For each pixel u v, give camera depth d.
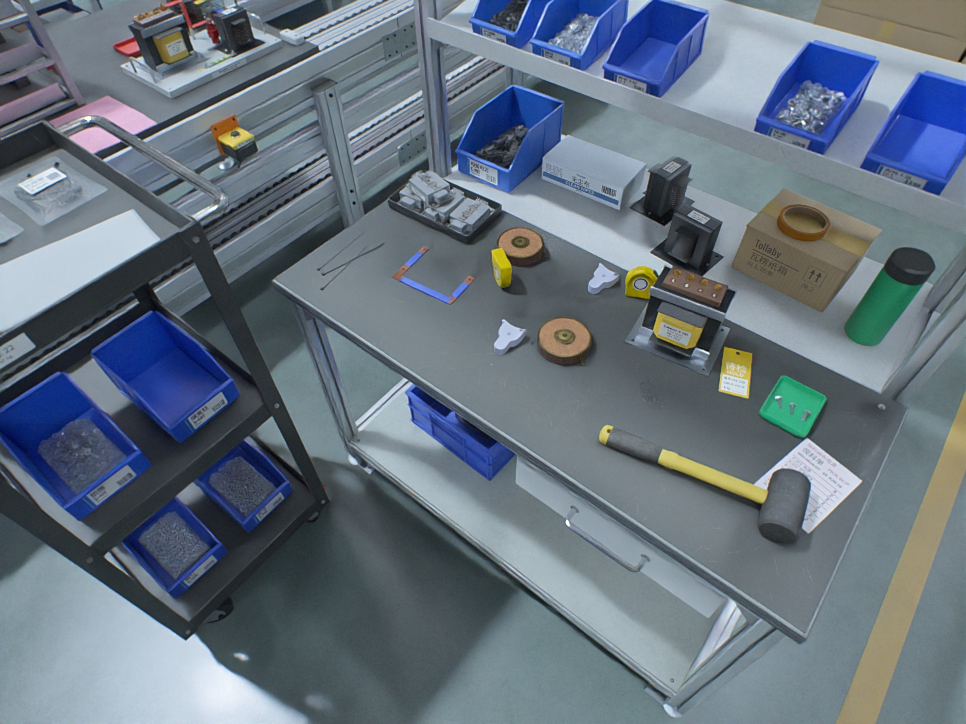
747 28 1.106
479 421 1.061
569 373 1.115
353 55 2.044
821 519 0.934
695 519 0.938
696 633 1.410
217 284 1.011
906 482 1.793
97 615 1.586
